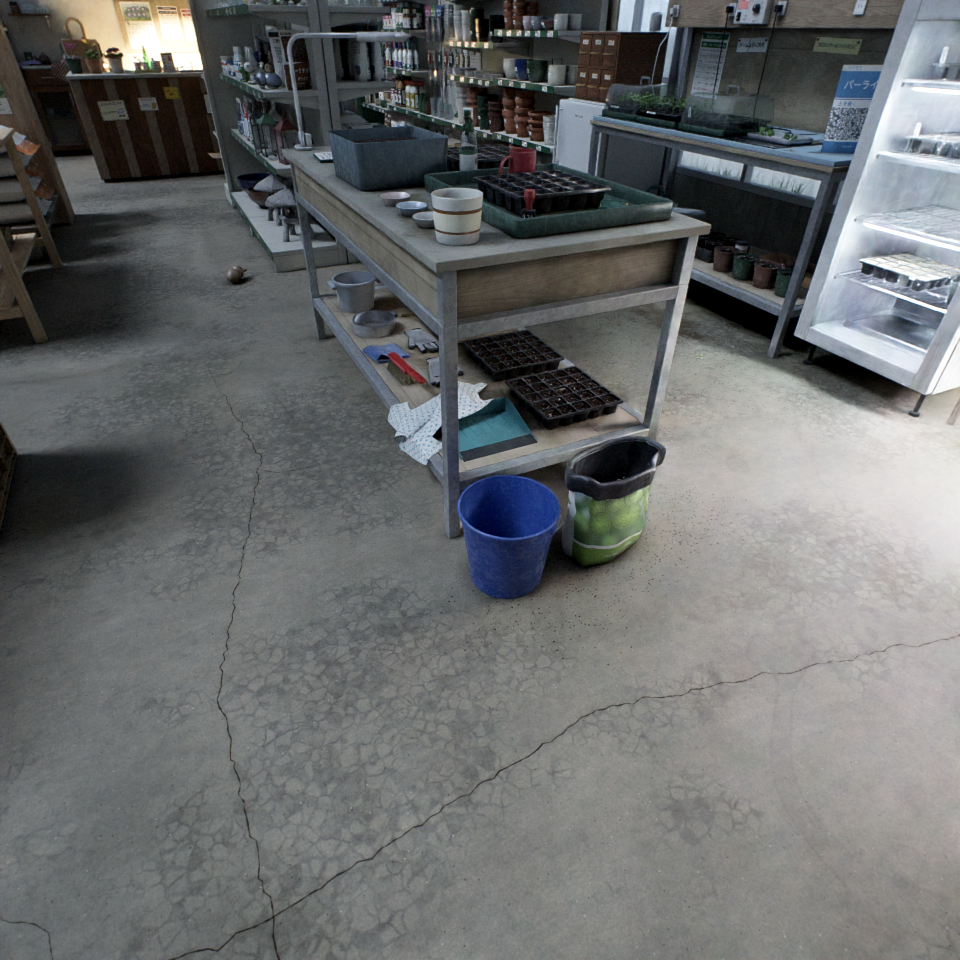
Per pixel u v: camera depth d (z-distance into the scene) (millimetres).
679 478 2035
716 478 2036
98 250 4061
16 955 985
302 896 1053
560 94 4120
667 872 1086
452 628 1524
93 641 1487
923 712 1343
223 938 1004
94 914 1031
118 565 1697
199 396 2470
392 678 1407
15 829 1139
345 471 2059
